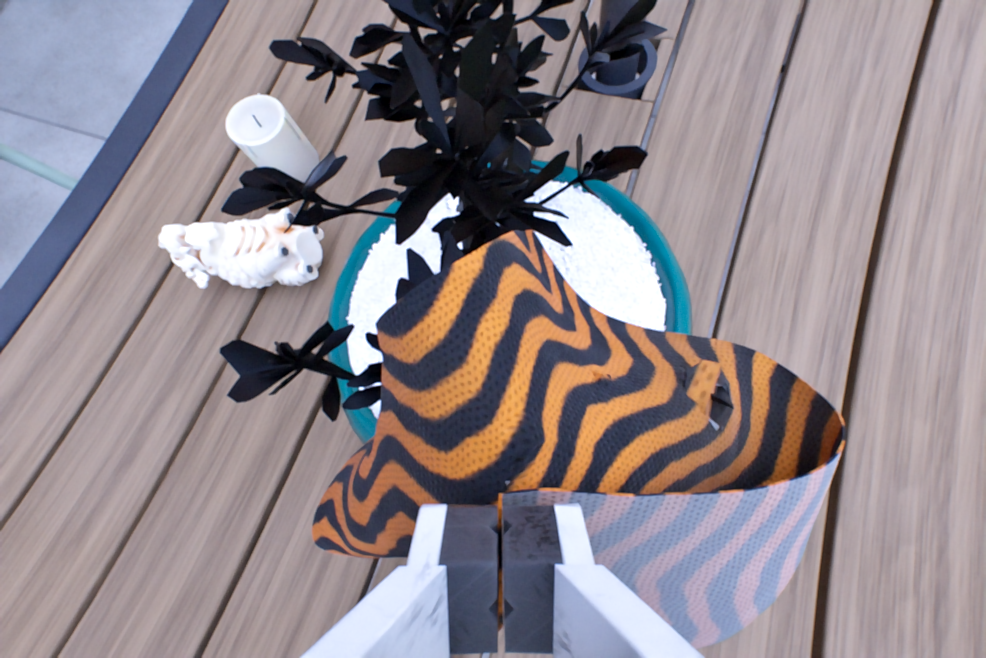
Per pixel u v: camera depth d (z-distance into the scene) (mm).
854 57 453
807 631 329
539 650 88
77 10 1689
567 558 84
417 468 123
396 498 136
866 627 327
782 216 416
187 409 426
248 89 529
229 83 534
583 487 123
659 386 150
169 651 371
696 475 149
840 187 418
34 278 483
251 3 564
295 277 418
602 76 482
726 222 420
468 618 86
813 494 136
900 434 357
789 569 147
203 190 496
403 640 75
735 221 420
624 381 147
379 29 197
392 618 72
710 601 143
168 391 434
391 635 72
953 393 361
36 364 456
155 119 530
